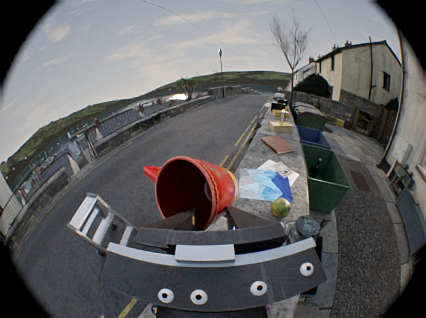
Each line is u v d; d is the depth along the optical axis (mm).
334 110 4172
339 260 708
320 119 1536
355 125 3521
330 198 710
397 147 869
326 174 1046
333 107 4129
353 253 675
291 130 1117
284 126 1096
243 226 56
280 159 772
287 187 575
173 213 167
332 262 731
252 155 832
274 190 570
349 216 1091
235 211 103
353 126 3729
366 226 837
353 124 3717
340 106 3885
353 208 1158
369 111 2903
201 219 175
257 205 516
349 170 1821
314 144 1117
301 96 4742
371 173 1574
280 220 440
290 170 675
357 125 3709
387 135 2573
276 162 750
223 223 464
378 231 652
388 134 2500
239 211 101
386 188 1092
